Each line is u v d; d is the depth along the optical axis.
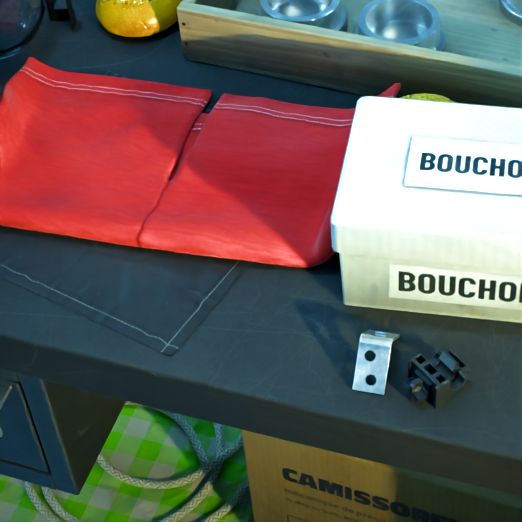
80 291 0.870
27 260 0.892
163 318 0.849
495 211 0.787
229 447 1.512
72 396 0.998
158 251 0.890
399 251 0.795
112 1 1.041
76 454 1.027
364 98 0.864
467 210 0.789
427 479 1.225
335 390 0.803
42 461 1.026
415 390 0.785
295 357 0.822
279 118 0.961
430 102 0.857
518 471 0.769
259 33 0.980
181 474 1.509
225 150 0.937
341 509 1.321
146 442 1.542
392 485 1.252
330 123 0.954
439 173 0.811
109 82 1.008
